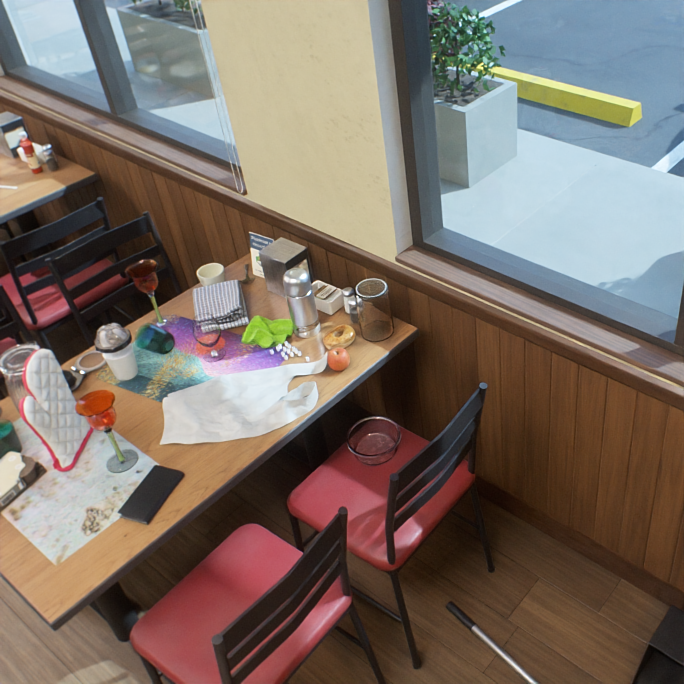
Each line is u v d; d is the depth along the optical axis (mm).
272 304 2523
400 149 2239
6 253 2699
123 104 3201
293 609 1742
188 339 2397
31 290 2858
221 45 2399
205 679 1840
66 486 1966
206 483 1960
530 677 2276
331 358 2236
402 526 2154
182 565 2644
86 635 2458
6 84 3562
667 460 2130
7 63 3613
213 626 1939
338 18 2032
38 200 3106
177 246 3306
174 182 3029
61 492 1951
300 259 2494
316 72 2194
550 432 2387
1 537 1853
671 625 2294
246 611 1582
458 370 2515
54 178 3232
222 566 2073
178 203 3099
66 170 3284
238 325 2431
